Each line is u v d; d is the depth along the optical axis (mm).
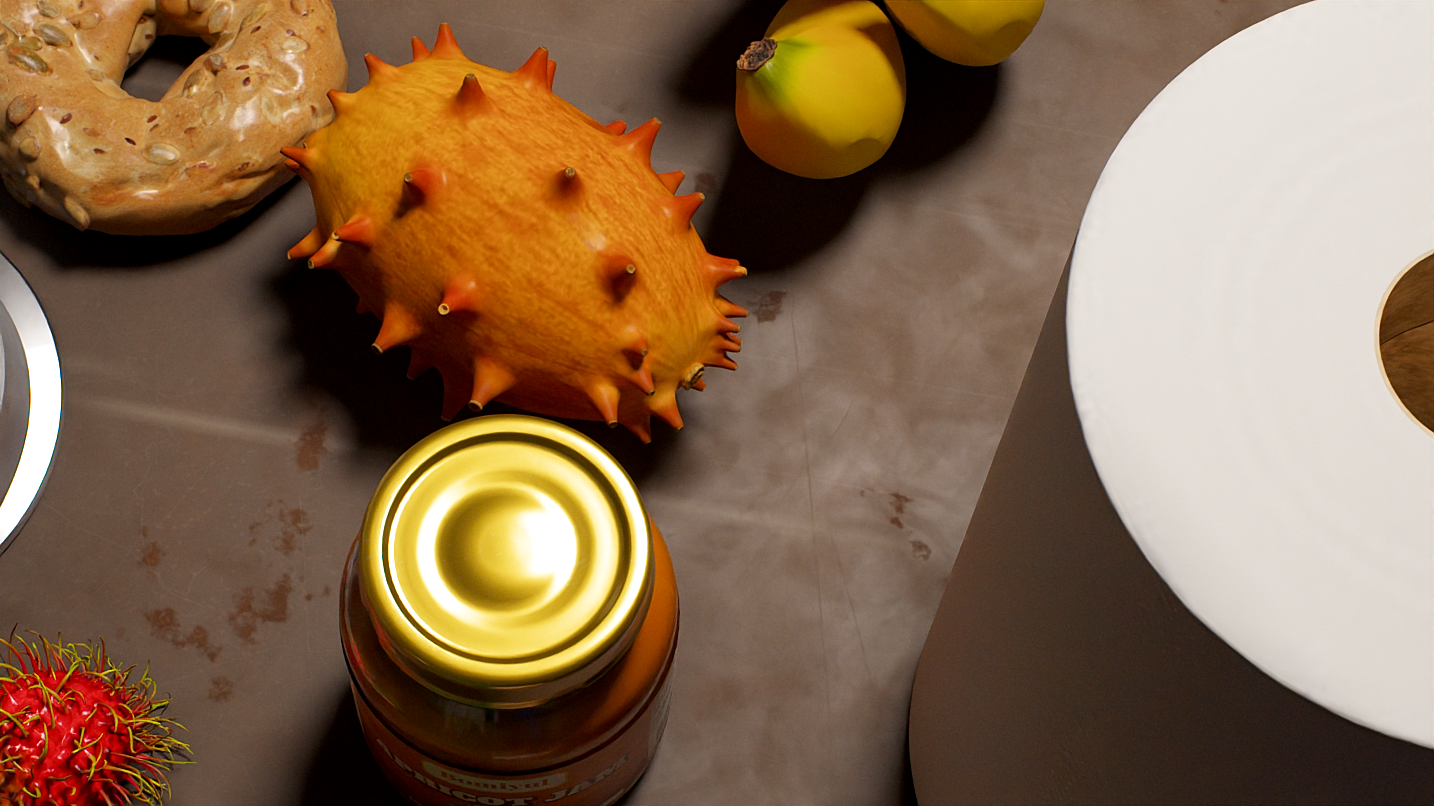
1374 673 440
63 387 697
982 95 745
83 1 714
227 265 716
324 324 711
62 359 704
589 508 584
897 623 687
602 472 586
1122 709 494
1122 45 752
